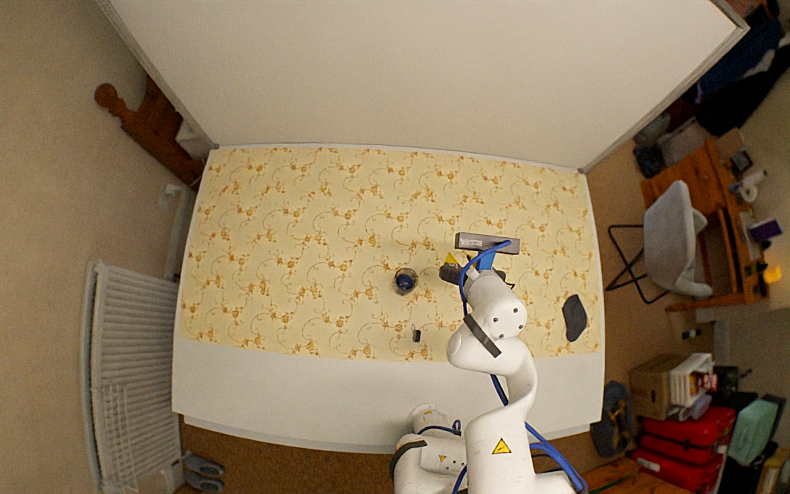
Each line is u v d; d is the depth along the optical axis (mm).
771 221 766
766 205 922
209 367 780
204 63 588
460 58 601
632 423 1290
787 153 663
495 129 857
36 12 290
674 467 870
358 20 511
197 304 825
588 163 961
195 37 501
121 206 1010
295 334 820
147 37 458
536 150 938
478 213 939
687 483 721
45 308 585
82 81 638
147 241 1216
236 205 913
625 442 1283
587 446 1352
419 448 488
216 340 801
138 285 1022
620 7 355
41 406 474
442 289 872
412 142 968
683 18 298
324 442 747
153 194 1240
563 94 655
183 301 824
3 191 393
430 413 728
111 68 769
